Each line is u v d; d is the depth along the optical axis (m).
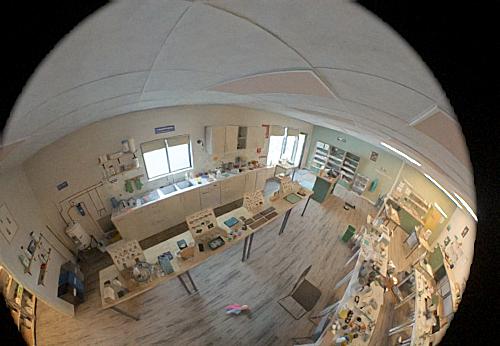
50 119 0.288
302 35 0.164
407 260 2.140
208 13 0.110
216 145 3.163
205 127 2.990
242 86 0.964
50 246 1.218
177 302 1.921
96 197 2.139
